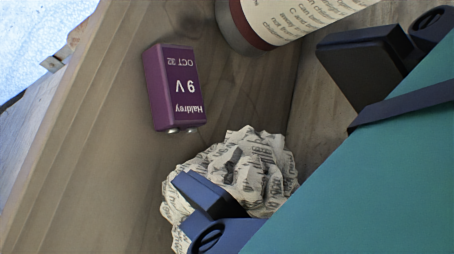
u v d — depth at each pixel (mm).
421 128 72
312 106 358
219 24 339
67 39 936
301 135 351
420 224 56
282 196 237
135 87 284
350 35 150
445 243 51
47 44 1285
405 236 57
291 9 306
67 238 235
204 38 330
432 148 66
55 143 243
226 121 325
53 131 244
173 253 274
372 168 74
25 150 829
